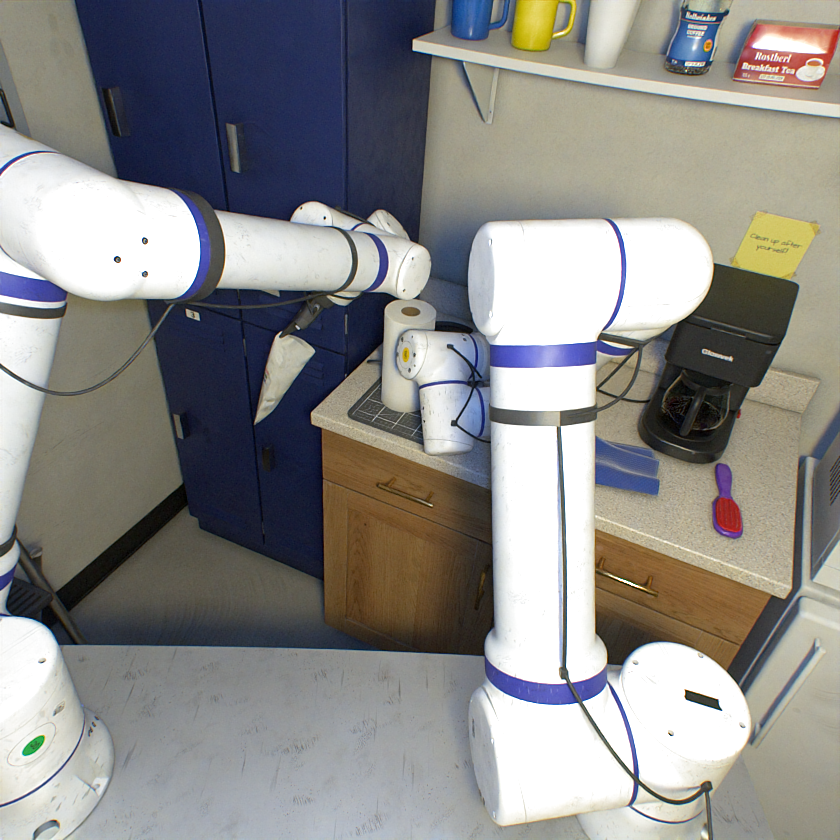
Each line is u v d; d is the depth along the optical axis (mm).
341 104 1327
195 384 1971
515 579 859
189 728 1131
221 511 2275
